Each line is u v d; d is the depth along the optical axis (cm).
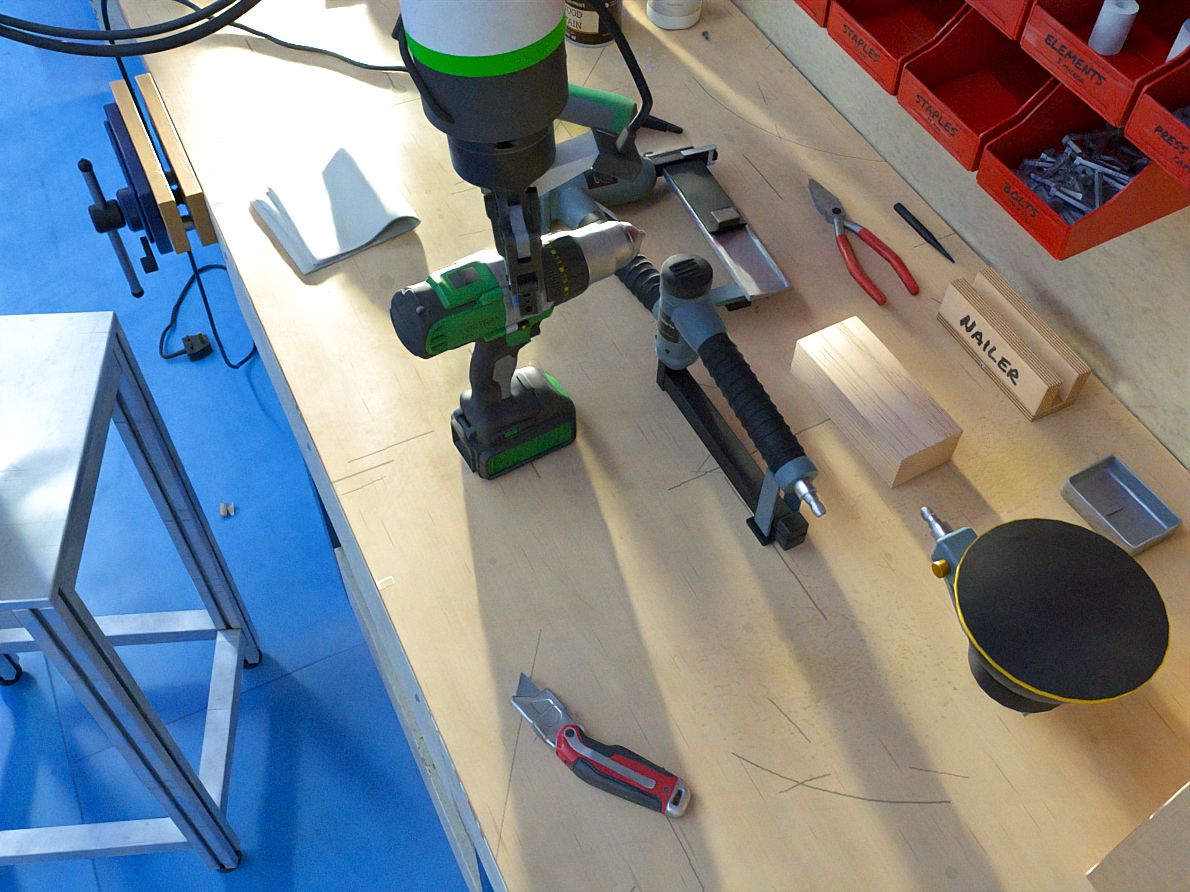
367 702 187.7
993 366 113.3
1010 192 90.4
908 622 98.0
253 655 187.0
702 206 124.0
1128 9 80.7
